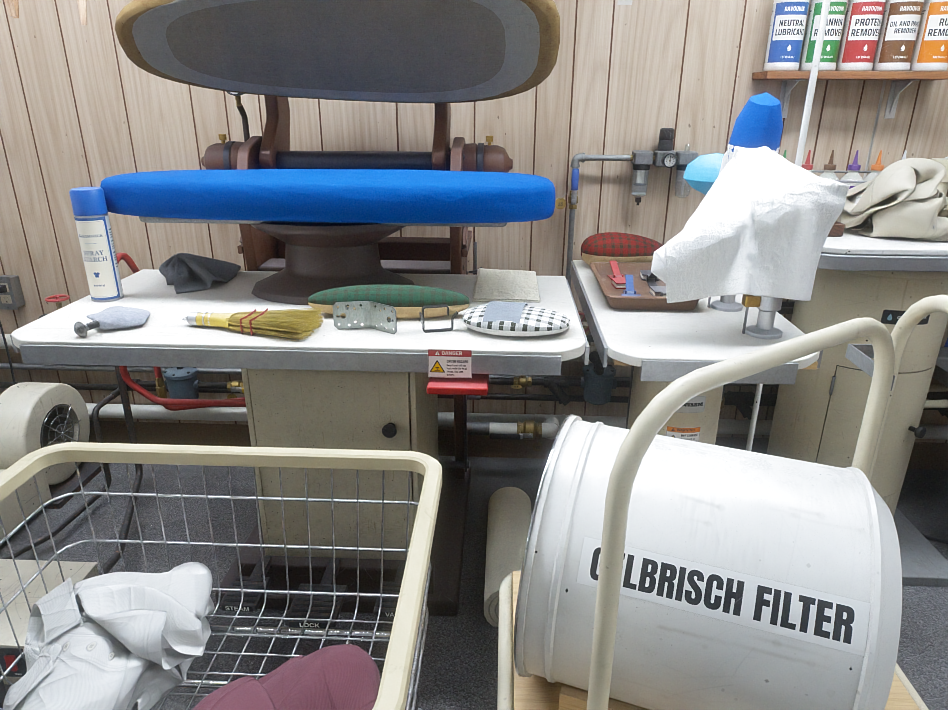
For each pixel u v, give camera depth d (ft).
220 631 3.532
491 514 6.223
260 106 6.519
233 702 2.744
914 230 4.933
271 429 5.178
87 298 4.929
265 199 4.489
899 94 6.204
